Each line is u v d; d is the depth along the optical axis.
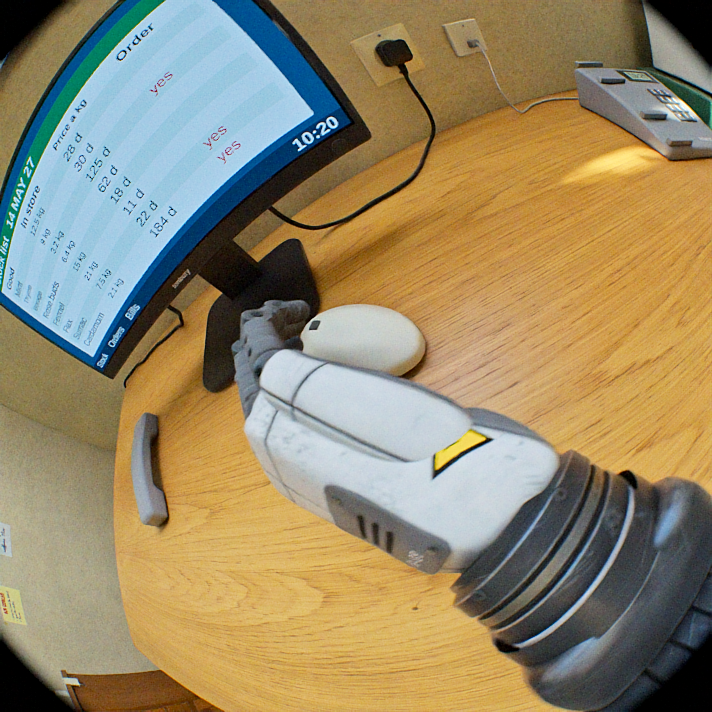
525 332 0.160
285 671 0.114
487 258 0.198
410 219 0.262
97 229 0.158
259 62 0.113
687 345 0.087
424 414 0.064
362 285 0.253
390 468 0.065
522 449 0.055
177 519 0.249
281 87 0.134
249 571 0.178
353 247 0.286
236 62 0.107
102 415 0.687
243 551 0.190
